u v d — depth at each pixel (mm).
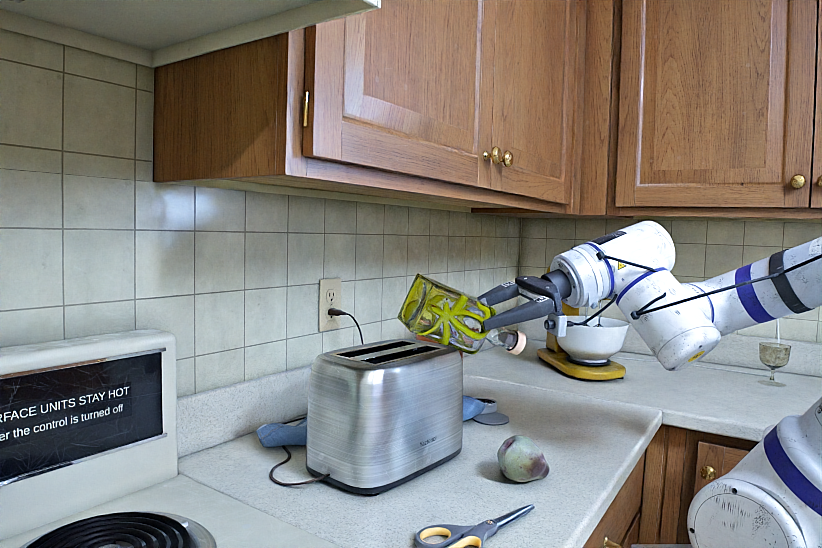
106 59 788
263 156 722
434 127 958
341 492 821
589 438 1071
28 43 699
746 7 1393
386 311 1413
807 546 650
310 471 867
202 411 951
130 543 635
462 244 1727
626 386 1457
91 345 729
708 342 811
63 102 743
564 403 1297
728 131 1434
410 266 1492
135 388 778
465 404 1139
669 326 831
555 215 1779
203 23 720
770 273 833
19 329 715
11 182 696
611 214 1633
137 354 776
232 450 963
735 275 895
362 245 1315
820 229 1580
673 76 1502
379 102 822
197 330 950
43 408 675
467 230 1749
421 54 905
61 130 744
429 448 888
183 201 912
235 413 1012
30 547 603
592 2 1615
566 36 1498
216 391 976
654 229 927
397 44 848
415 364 859
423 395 869
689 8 1470
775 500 675
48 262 742
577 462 954
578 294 893
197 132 798
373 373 805
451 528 703
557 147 1470
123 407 764
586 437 1076
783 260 831
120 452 765
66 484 703
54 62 729
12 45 684
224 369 1003
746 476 722
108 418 747
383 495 816
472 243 1782
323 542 677
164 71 839
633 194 1576
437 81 951
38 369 666
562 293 900
